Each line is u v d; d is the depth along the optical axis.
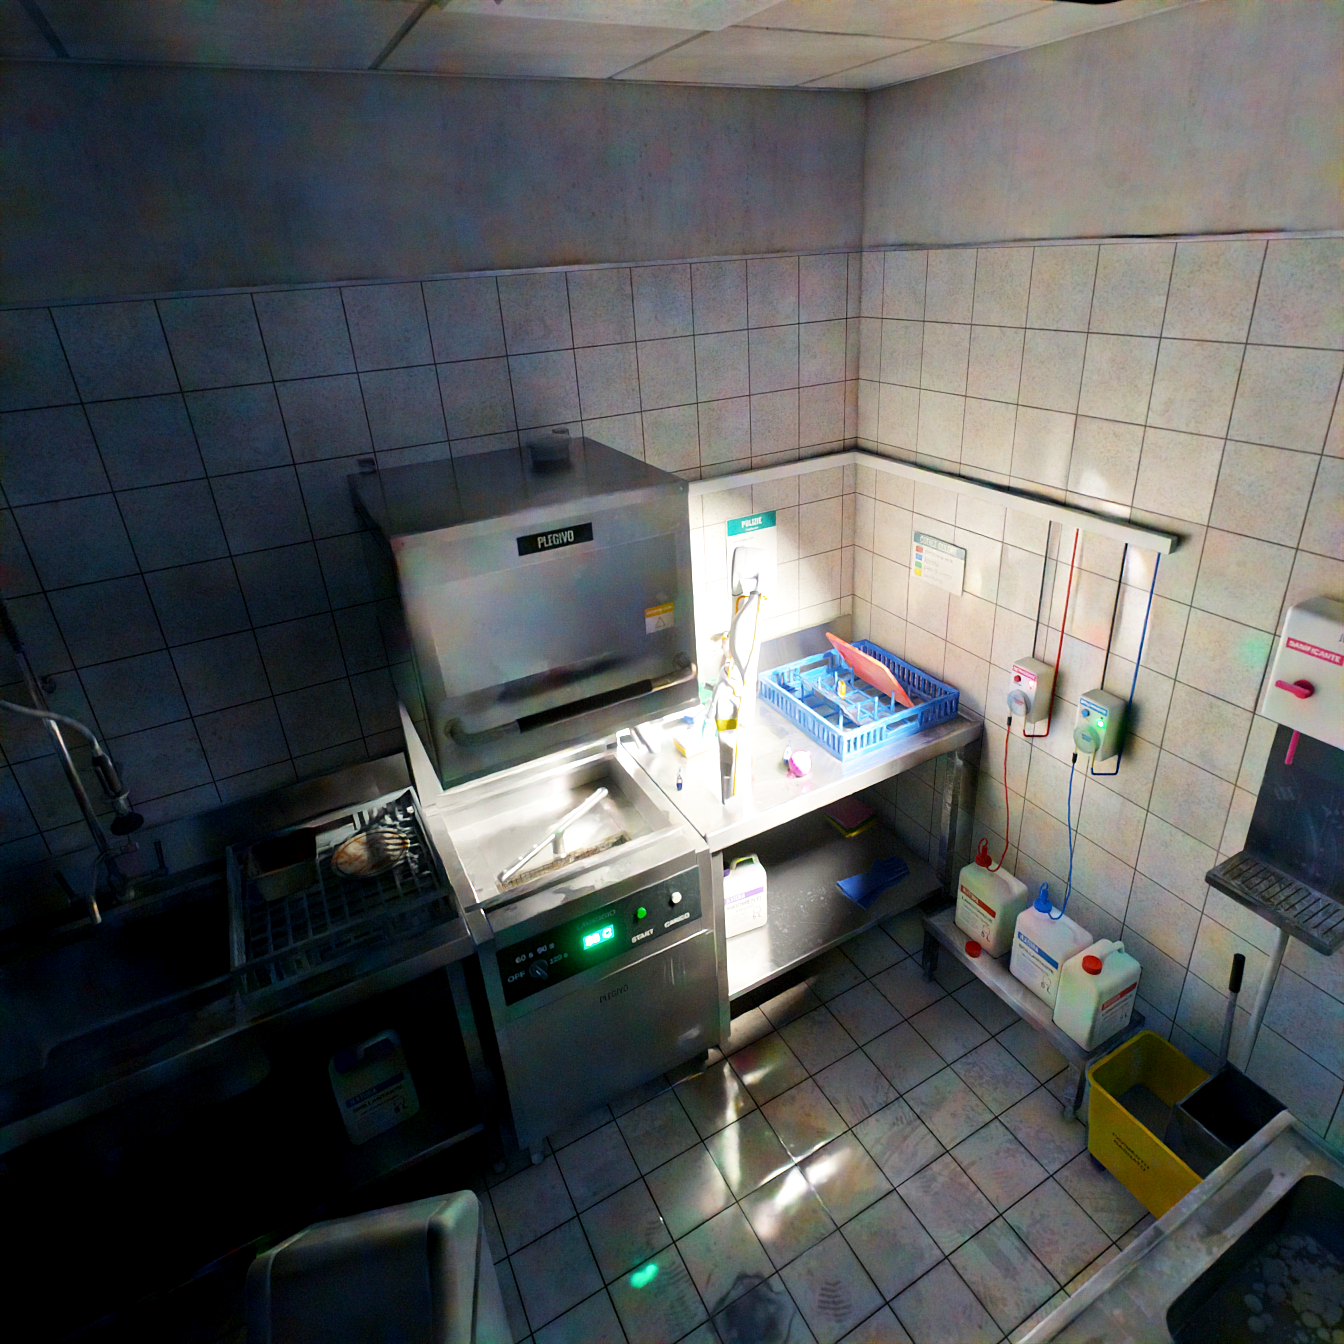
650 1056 2.453
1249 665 1.942
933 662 2.928
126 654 2.082
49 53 1.617
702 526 2.802
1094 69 1.928
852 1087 2.584
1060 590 2.369
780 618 3.111
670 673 1.935
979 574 2.631
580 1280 2.141
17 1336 1.899
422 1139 2.270
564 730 1.923
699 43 1.835
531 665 1.822
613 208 2.303
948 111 2.314
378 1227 1.478
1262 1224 1.402
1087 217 2.030
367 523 1.893
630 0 1.416
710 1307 2.072
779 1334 2.013
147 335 1.886
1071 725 2.451
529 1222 2.275
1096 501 2.196
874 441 2.924
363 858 2.280
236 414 2.023
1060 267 2.123
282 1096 2.410
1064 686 2.439
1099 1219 2.208
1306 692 1.711
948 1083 2.580
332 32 1.585
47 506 1.901
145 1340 2.072
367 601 2.333
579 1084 2.343
